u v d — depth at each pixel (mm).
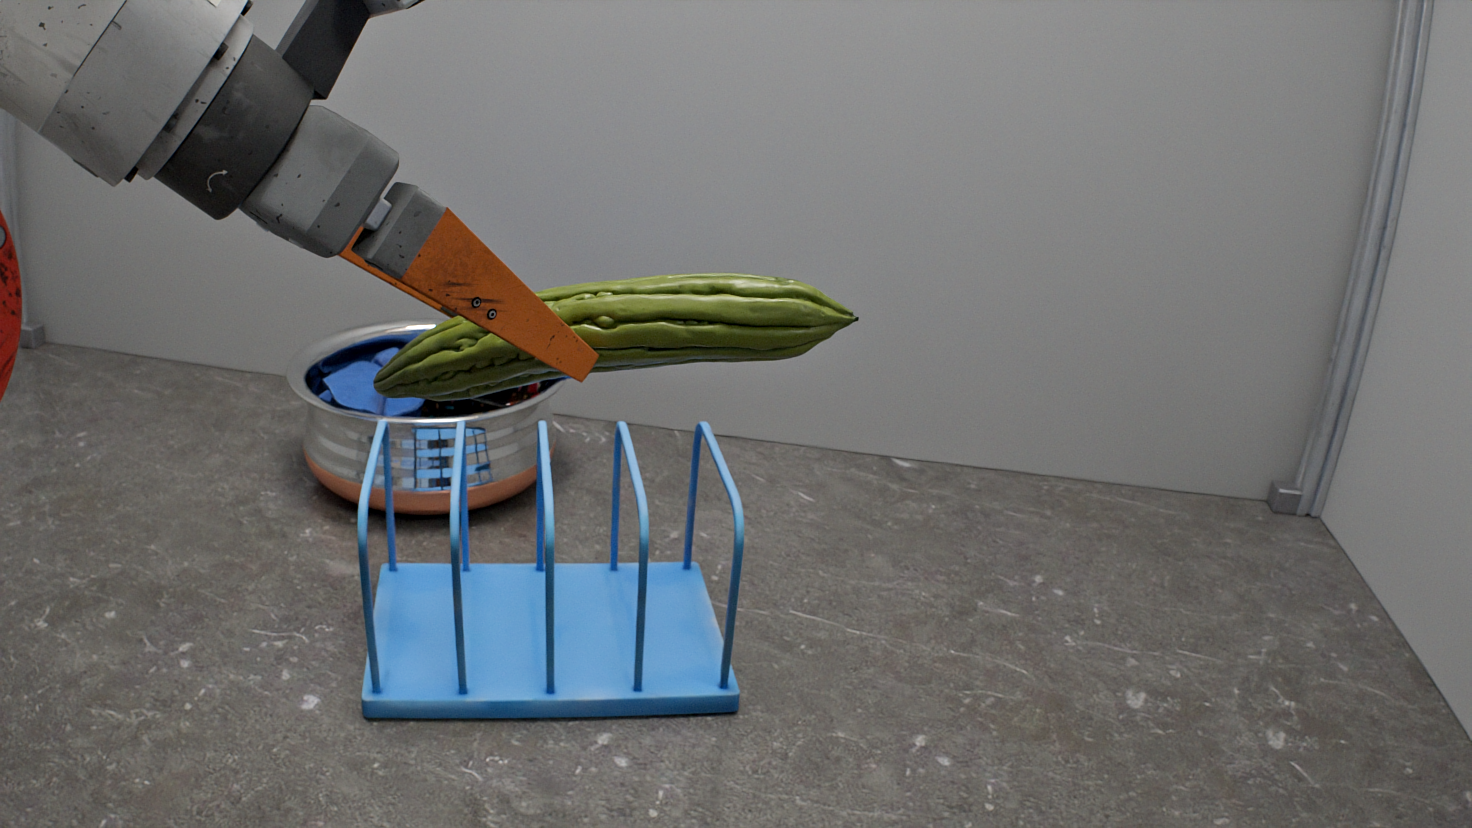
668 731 692
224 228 1112
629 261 1085
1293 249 1012
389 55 1029
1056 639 834
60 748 568
